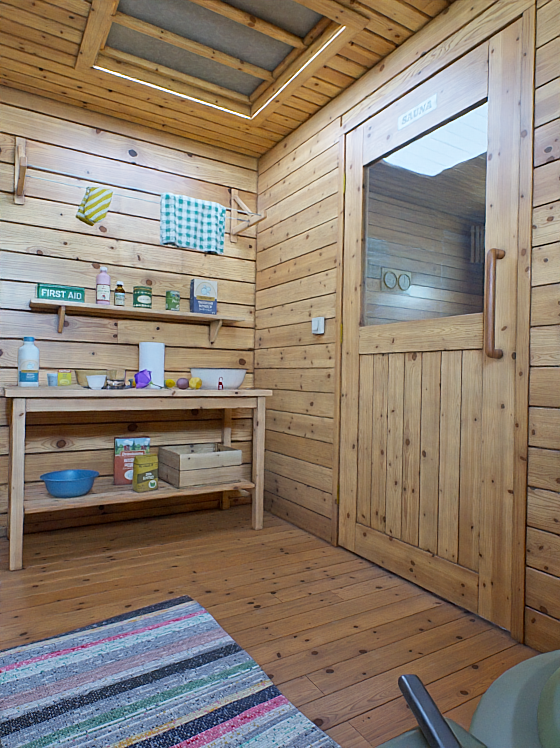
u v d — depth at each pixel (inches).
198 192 109.60
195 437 109.76
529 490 56.56
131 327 102.14
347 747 40.42
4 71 85.28
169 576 73.83
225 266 113.22
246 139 108.06
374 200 136.22
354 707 45.33
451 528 66.63
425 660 53.13
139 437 95.83
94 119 97.94
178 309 101.61
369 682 49.09
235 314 114.67
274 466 107.92
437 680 49.80
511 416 58.87
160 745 39.96
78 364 96.80
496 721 10.94
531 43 57.11
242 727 42.19
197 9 73.74
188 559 80.78
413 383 73.17
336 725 43.03
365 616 62.69
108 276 95.46
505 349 59.73
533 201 56.78
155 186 104.51
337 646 55.56
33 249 92.46
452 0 67.28
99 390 80.23
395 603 66.48
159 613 61.97
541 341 55.64
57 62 82.74
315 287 95.31
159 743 40.18
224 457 96.10
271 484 108.93
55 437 94.75
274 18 75.27
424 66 72.42
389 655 53.96
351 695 47.03
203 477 93.58
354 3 68.17
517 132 58.87
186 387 90.97
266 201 113.39
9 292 90.45
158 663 51.27
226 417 110.83
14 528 74.78
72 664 50.79
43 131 93.16
